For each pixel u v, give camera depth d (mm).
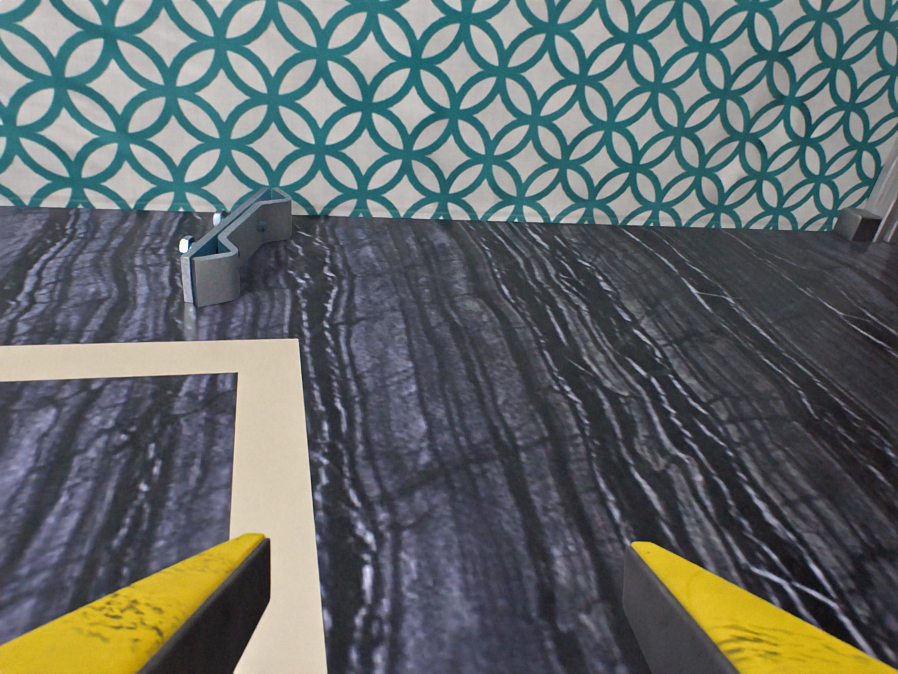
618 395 369
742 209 649
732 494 309
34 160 466
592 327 435
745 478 321
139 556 237
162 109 470
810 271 581
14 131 454
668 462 323
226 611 100
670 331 445
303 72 481
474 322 420
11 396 301
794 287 543
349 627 224
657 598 105
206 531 250
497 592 244
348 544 254
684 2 526
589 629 236
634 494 300
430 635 225
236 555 112
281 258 462
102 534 243
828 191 665
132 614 87
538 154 563
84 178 481
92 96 455
